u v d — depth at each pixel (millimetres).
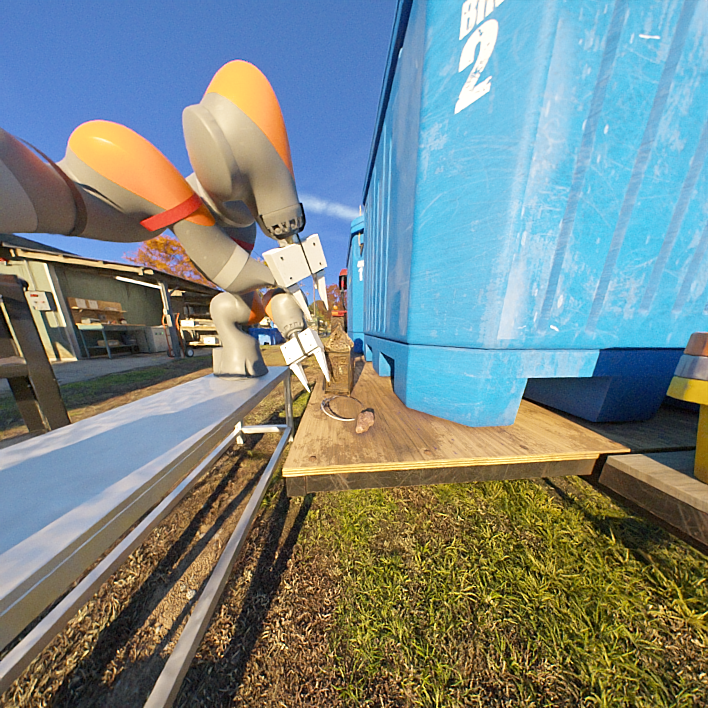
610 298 387
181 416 511
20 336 744
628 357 433
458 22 339
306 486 345
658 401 473
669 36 291
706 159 338
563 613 511
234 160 270
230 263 462
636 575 587
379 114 716
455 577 589
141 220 364
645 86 304
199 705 385
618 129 315
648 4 280
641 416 481
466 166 366
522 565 618
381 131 767
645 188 341
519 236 342
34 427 1065
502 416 444
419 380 516
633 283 383
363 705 390
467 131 356
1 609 168
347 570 604
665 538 708
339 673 424
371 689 406
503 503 844
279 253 385
